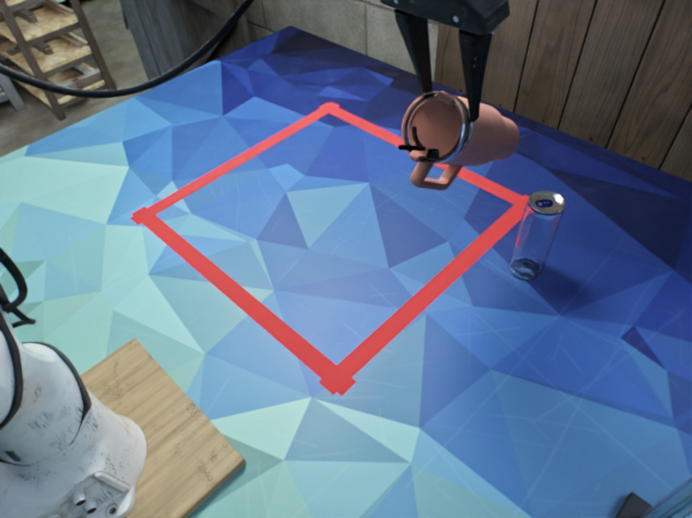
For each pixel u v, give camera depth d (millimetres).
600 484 653
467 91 536
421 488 661
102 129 1285
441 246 950
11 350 420
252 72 1446
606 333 804
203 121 1285
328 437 713
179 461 685
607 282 872
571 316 829
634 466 665
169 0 2032
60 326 870
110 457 619
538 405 729
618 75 1096
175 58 2311
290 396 759
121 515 635
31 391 472
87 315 883
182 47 2182
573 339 800
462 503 646
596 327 812
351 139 1198
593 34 1083
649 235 941
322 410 741
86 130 1285
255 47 1553
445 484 663
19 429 496
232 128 1257
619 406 722
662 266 890
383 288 889
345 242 970
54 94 2956
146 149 1215
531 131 1182
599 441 690
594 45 1094
